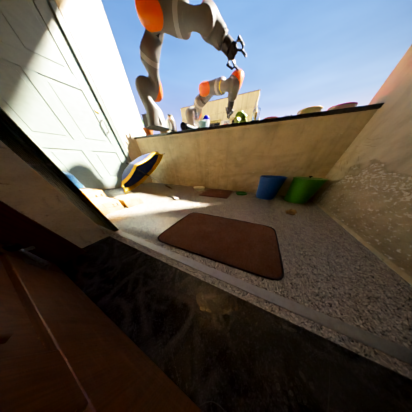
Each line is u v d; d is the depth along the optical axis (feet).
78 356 0.426
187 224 2.166
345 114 2.445
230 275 1.205
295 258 1.421
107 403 0.341
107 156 4.598
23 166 1.003
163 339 0.763
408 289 1.076
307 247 1.606
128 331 0.799
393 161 1.651
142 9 1.946
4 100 2.615
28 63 2.713
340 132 2.634
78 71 3.363
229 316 0.878
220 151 4.026
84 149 3.966
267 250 1.529
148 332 0.794
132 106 4.742
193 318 0.866
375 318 0.875
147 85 3.033
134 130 5.088
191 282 1.126
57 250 1.259
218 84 3.281
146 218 2.423
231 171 4.342
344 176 2.524
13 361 0.305
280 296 1.010
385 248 1.401
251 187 4.432
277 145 3.262
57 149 3.480
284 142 3.156
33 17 2.610
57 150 3.486
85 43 3.272
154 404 0.426
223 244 1.635
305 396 0.578
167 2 1.898
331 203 2.635
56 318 0.538
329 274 1.218
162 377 0.589
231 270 1.260
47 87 3.029
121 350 0.597
